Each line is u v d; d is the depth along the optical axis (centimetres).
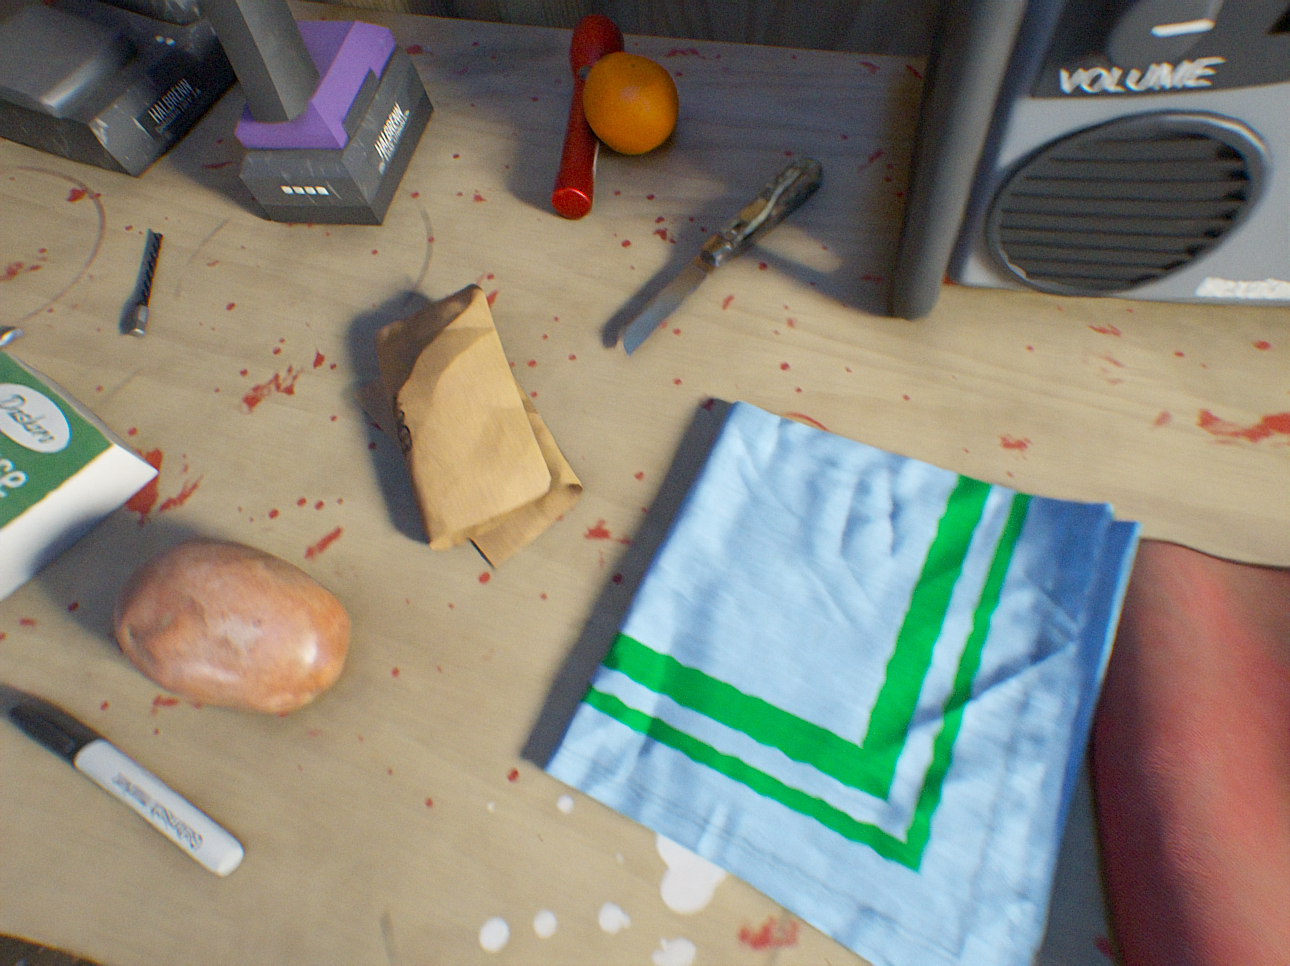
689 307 42.2
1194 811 25.8
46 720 34.3
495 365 39.1
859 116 47.5
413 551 37.2
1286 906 25.0
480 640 34.5
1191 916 24.7
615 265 44.5
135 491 41.3
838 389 38.2
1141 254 33.3
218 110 57.4
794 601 32.8
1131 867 26.0
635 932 28.2
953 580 32.3
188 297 48.2
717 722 30.8
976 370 37.6
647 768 30.5
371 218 47.8
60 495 38.4
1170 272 33.8
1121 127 28.7
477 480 36.0
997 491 33.9
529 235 46.6
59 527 39.2
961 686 30.2
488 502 35.7
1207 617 29.1
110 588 38.7
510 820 30.7
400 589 36.3
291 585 32.1
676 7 61.8
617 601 34.5
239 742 33.9
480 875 29.9
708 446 37.7
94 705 35.7
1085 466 34.4
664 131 45.8
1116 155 30.0
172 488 41.2
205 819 31.7
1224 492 33.0
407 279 46.3
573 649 33.7
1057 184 31.3
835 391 38.2
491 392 38.3
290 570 33.1
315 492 39.7
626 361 41.0
